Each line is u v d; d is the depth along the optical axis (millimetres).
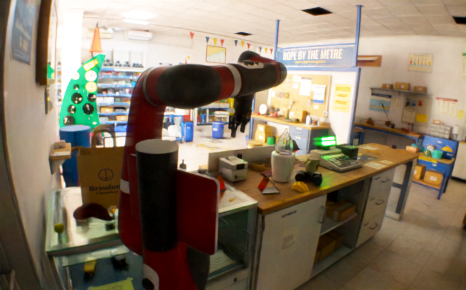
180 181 474
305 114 5581
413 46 5711
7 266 554
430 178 3978
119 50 7620
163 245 478
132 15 6098
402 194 2992
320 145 2197
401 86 5975
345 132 4892
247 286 1459
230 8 5450
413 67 5796
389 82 6396
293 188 1601
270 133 6331
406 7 3880
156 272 485
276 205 1372
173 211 479
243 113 1015
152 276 487
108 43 7358
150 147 432
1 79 494
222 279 1313
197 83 522
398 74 6160
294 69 5806
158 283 491
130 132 627
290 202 1440
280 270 1561
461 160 4675
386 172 2278
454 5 3086
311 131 4847
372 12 4570
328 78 5071
